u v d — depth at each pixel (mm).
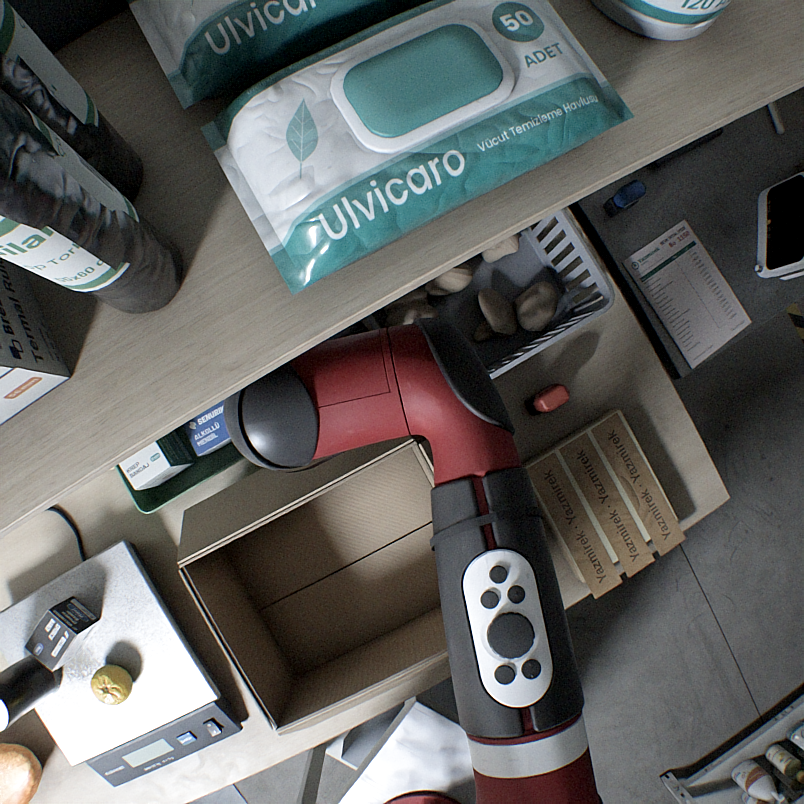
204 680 797
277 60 299
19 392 288
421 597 859
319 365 436
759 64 328
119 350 317
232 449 870
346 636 855
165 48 299
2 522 312
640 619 1709
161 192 321
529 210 322
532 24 272
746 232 946
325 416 432
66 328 317
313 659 853
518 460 432
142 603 801
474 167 277
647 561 836
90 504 867
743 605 1713
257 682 706
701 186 948
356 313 320
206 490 870
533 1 281
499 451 417
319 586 858
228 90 304
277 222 291
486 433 417
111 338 317
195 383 317
